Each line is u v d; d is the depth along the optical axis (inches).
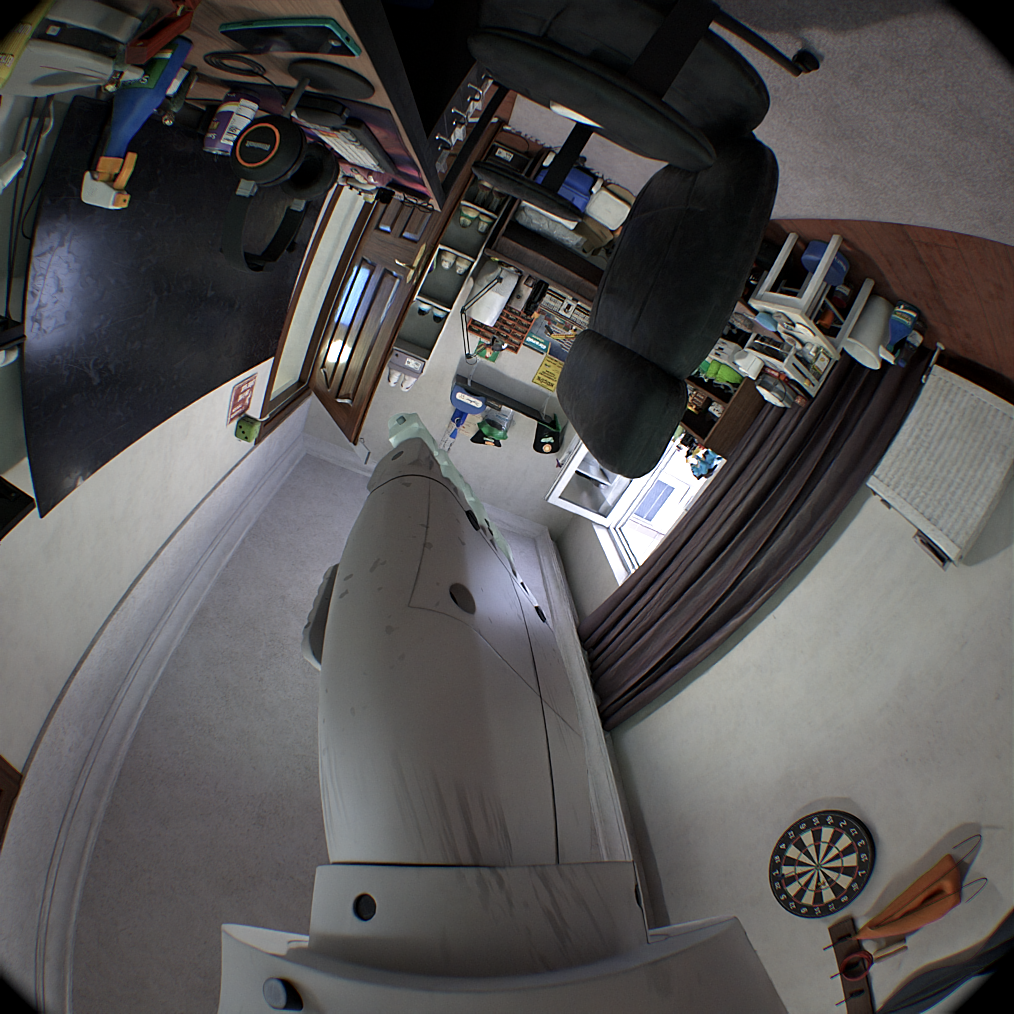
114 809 29.73
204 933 23.52
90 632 33.63
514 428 129.93
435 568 2.73
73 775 26.14
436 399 123.24
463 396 115.47
